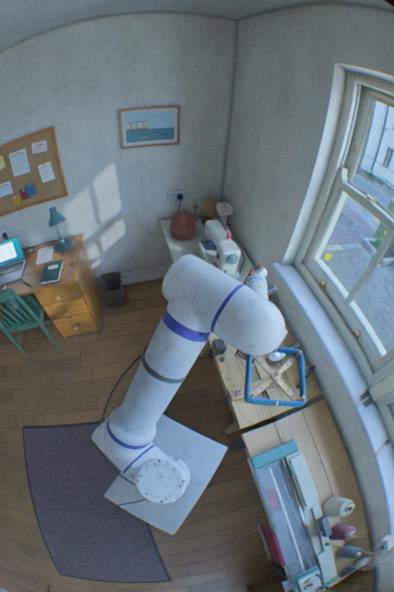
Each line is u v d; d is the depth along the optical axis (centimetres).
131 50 82.0
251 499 119.1
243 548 90.2
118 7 40.2
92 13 39.8
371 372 81.0
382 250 70.9
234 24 70.4
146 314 223.2
